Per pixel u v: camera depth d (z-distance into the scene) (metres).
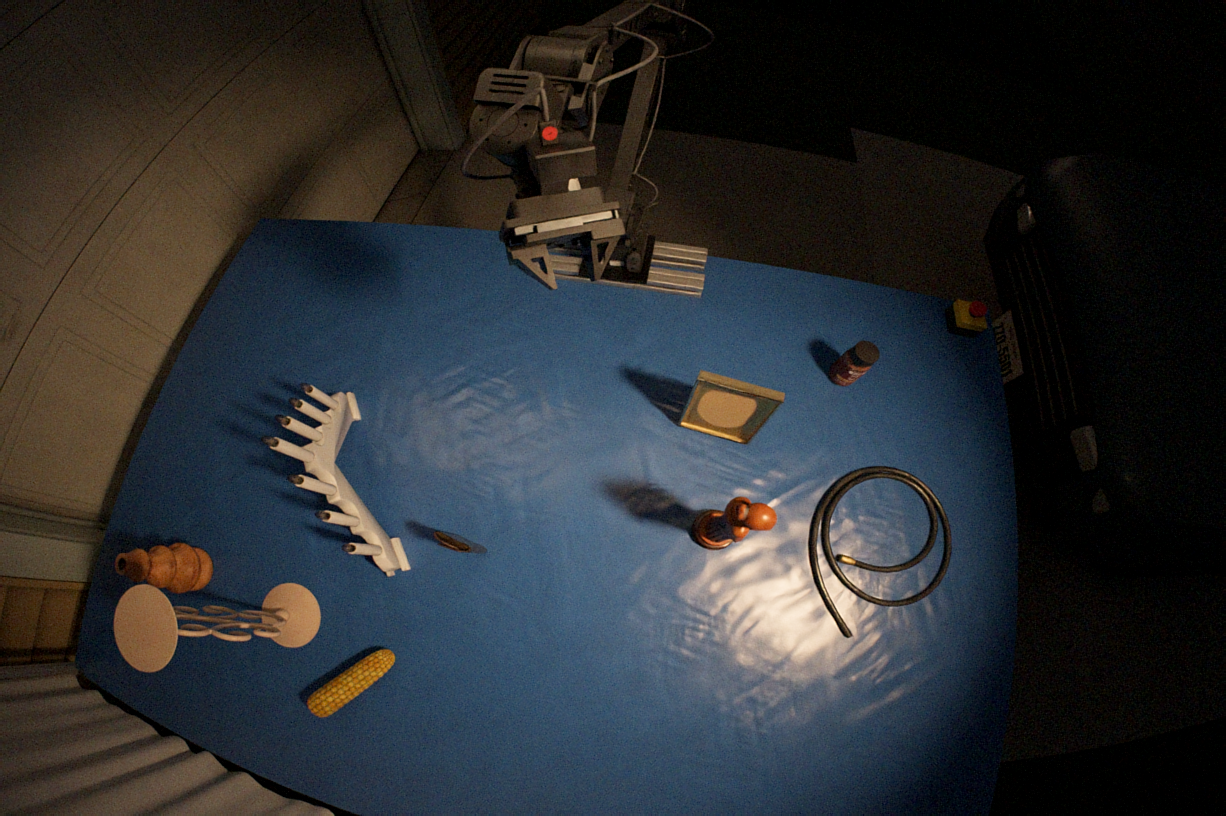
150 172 1.002
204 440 0.845
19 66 0.524
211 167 1.212
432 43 1.851
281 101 1.391
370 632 0.711
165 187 1.067
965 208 2.323
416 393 0.890
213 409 0.873
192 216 1.194
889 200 2.316
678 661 0.701
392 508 0.800
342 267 1.018
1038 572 1.528
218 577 0.734
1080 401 1.168
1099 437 1.084
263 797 0.548
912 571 0.751
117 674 0.632
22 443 0.766
